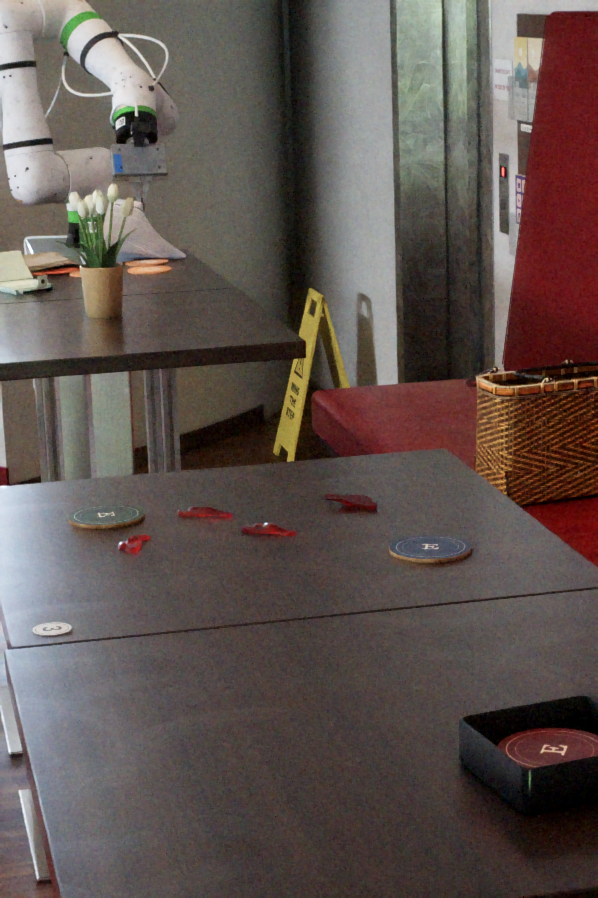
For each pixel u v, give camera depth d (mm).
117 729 1713
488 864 1431
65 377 4367
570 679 1797
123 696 1792
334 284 7394
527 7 5004
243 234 7284
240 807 1544
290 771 1611
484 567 2142
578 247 4313
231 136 7145
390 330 6635
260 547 2245
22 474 6489
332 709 1744
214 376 7206
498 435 3587
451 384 4696
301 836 1488
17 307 3960
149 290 4118
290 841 1480
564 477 3630
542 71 4610
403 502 2414
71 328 3699
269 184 7493
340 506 2406
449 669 1834
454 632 1936
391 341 6634
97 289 3776
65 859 1462
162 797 1568
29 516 2407
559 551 2191
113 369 3430
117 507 2415
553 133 4509
